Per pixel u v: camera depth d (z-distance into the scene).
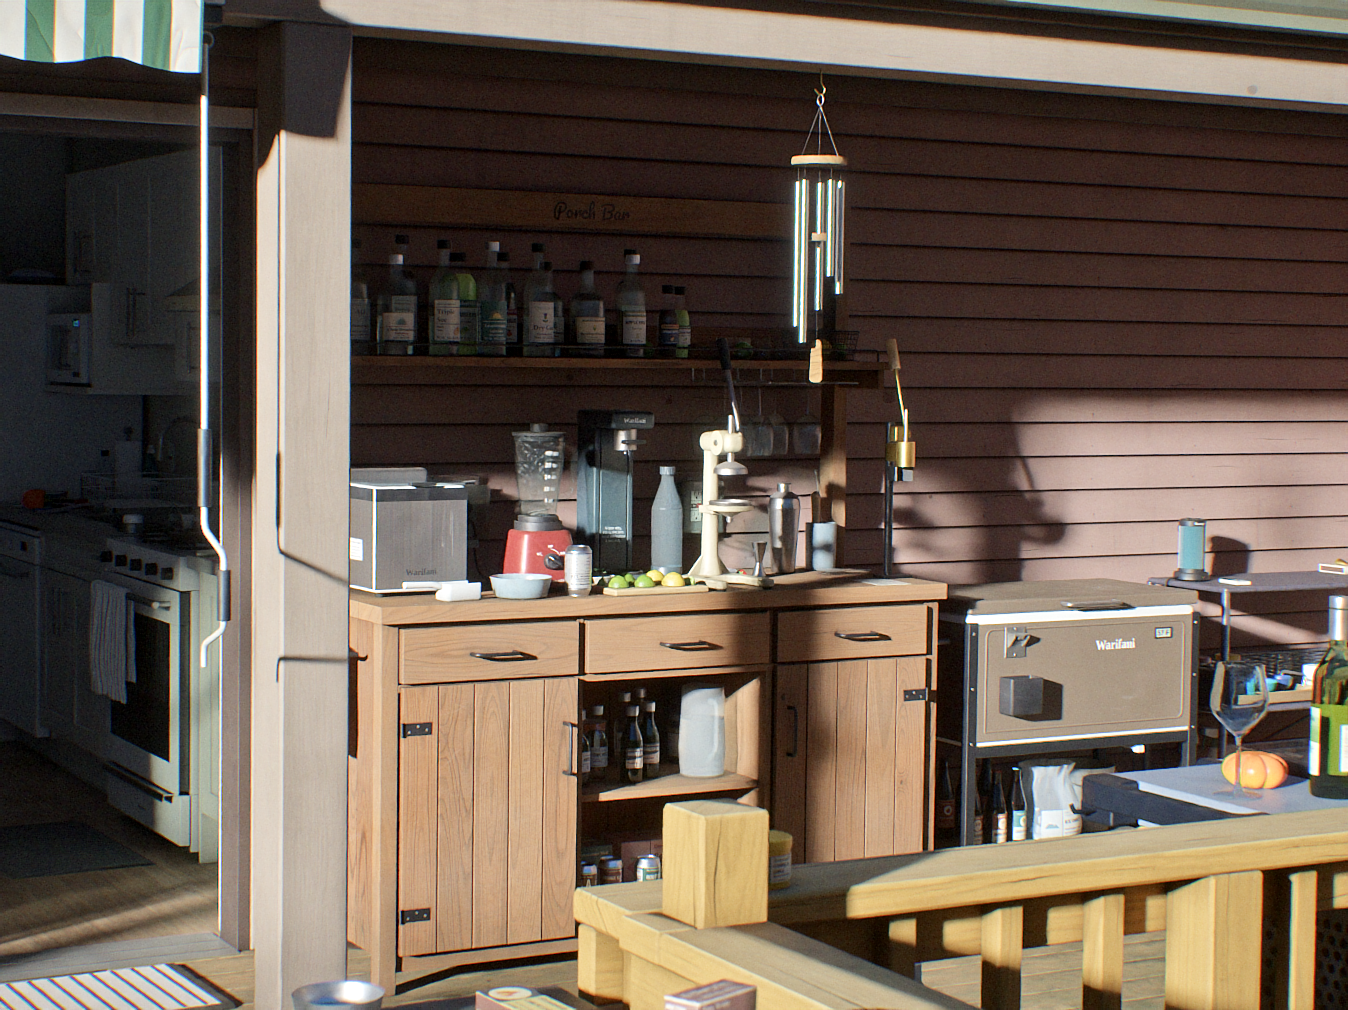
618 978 2.779
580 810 5.913
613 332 6.452
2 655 9.110
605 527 6.334
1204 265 7.527
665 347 6.245
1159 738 6.871
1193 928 3.121
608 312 6.530
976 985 5.864
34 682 8.707
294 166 4.492
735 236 6.693
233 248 6.033
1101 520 7.377
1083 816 3.797
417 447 6.274
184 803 7.115
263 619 4.615
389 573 5.818
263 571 4.611
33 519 8.571
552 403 6.458
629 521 6.368
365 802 5.745
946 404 7.080
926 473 7.061
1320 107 5.786
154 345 8.478
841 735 6.249
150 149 9.413
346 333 4.561
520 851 5.819
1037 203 7.194
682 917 2.652
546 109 6.392
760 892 2.654
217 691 6.986
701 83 6.591
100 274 8.868
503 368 6.380
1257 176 7.605
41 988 5.693
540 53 6.352
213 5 4.293
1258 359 7.660
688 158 6.607
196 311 7.638
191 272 7.970
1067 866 2.978
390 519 5.811
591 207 6.376
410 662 5.650
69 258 9.227
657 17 4.842
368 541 5.828
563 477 6.488
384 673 5.640
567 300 6.456
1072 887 2.983
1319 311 7.763
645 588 5.970
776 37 4.979
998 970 2.998
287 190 4.489
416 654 5.656
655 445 6.616
